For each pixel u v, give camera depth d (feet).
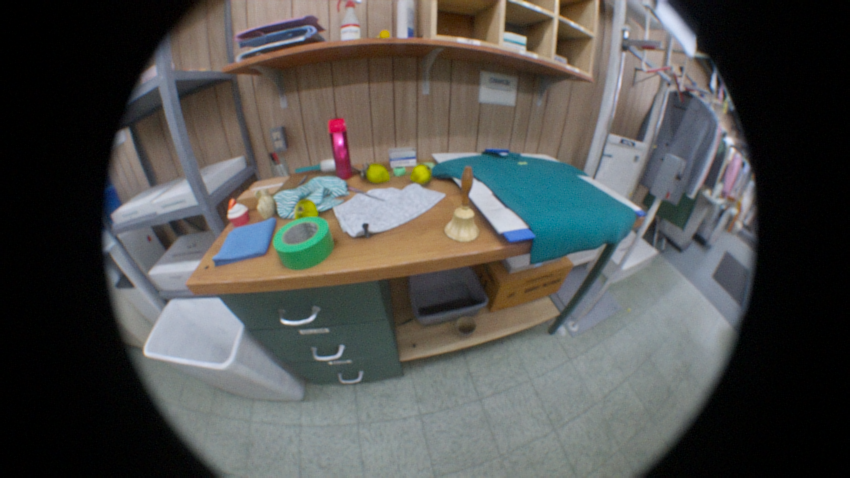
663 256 5.502
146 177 1.760
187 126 1.847
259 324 1.555
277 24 1.237
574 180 2.448
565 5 1.928
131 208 1.204
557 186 2.214
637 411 2.024
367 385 2.956
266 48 1.385
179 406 1.613
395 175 2.559
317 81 2.240
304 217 1.508
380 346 2.174
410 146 3.112
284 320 1.426
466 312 3.296
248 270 1.190
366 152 3.000
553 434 2.153
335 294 1.527
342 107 2.538
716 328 2.653
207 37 1.301
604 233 1.540
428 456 2.067
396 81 2.511
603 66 2.773
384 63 2.330
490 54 1.938
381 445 2.167
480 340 3.100
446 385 3.022
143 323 1.892
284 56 1.437
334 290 1.500
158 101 1.248
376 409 2.634
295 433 2.079
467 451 2.117
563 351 3.369
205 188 1.506
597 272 2.602
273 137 2.352
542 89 2.896
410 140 3.057
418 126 2.959
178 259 2.067
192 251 2.255
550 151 3.704
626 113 3.492
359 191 2.154
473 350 3.557
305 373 2.339
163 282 1.887
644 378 2.486
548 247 1.551
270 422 2.107
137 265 1.533
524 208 1.735
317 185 2.204
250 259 1.281
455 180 2.253
